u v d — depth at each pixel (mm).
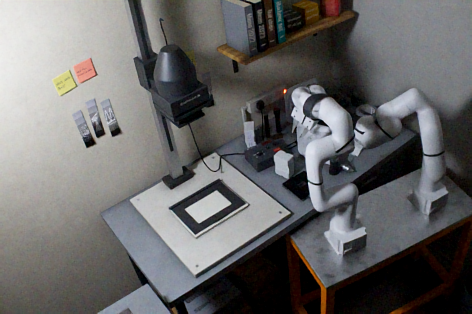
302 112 1708
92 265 2206
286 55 2346
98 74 1794
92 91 1812
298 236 1925
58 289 2141
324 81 2606
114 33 1755
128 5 1621
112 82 1848
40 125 1737
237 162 2243
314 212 1974
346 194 1690
